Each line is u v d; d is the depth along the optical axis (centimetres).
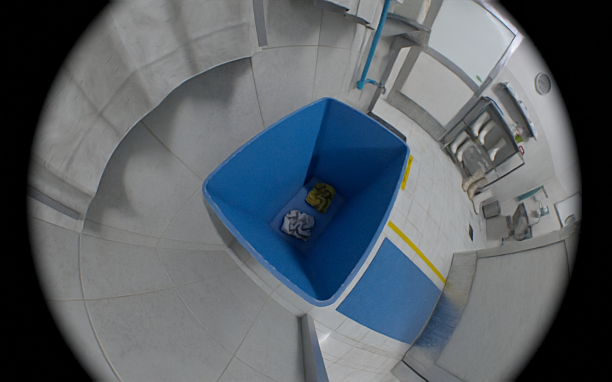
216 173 20.6
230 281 37.5
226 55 7.5
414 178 80.4
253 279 52.3
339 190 67.4
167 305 10.0
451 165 98.8
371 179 45.5
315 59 20.9
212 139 19.7
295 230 59.5
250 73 15.0
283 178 45.4
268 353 16.9
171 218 20.0
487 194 54.1
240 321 22.9
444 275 51.8
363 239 20.3
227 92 15.0
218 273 35.6
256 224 34.9
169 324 7.2
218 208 18.1
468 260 38.6
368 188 42.2
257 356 14.2
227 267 44.3
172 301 11.9
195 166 19.9
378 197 27.4
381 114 110.9
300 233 58.4
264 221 54.1
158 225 16.9
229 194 27.2
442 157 100.4
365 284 53.2
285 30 10.2
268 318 32.8
